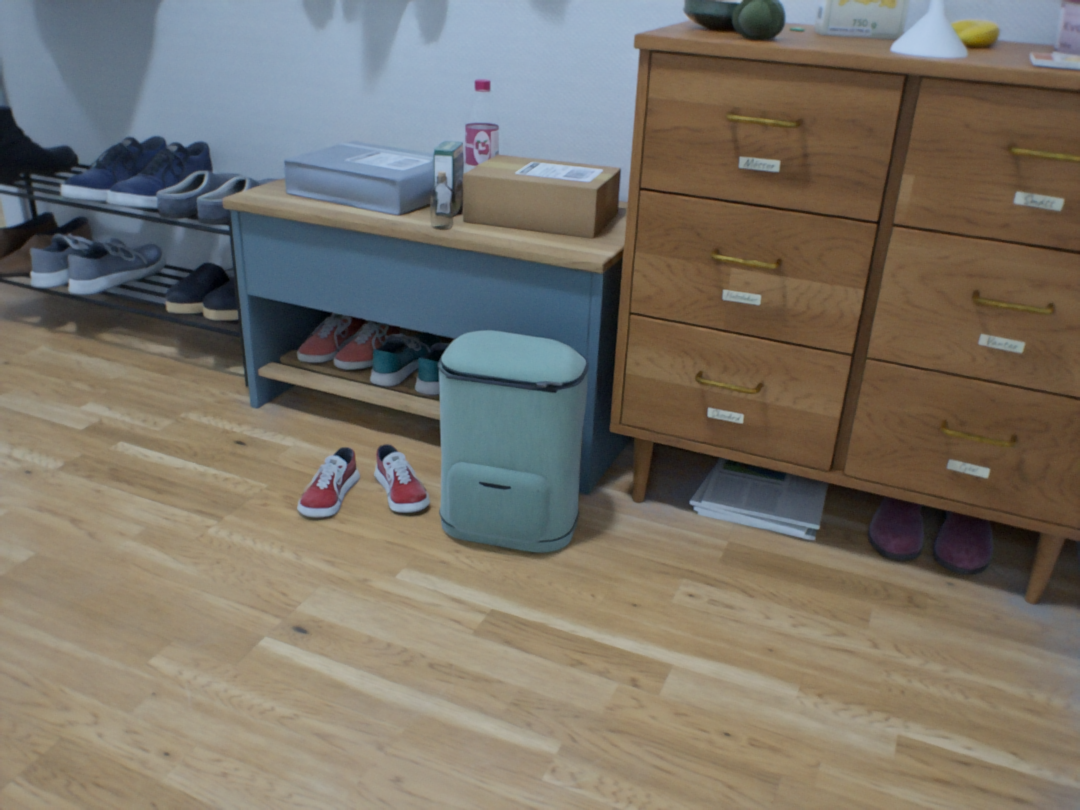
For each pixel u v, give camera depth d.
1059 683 1.421
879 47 1.409
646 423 1.714
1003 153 1.320
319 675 1.383
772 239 1.495
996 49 1.459
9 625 1.450
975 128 1.322
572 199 1.719
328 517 1.743
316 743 1.270
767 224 1.489
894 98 1.348
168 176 2.187
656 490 1.867
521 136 2.029
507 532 1.632
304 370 2.077
